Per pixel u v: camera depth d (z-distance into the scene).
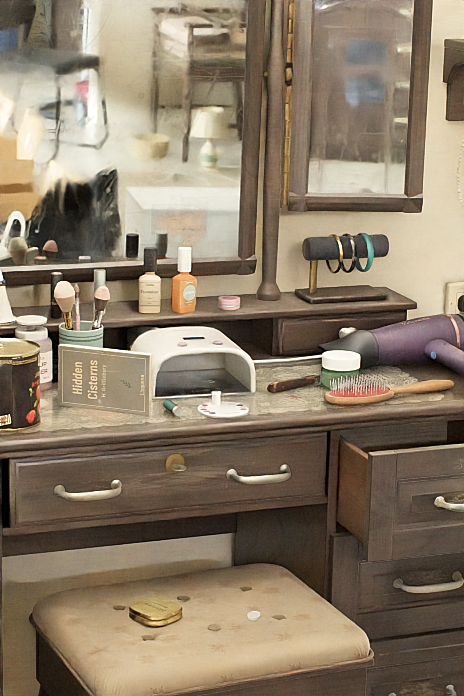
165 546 3.259
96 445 2.650
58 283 2.828
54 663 2.741
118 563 3.234
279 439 2.772
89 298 3.087
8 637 3.193
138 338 2.922
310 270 3.121
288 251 3.198
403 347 3.008
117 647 2.602
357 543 2.865
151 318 2.968
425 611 2.944
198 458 2.727
